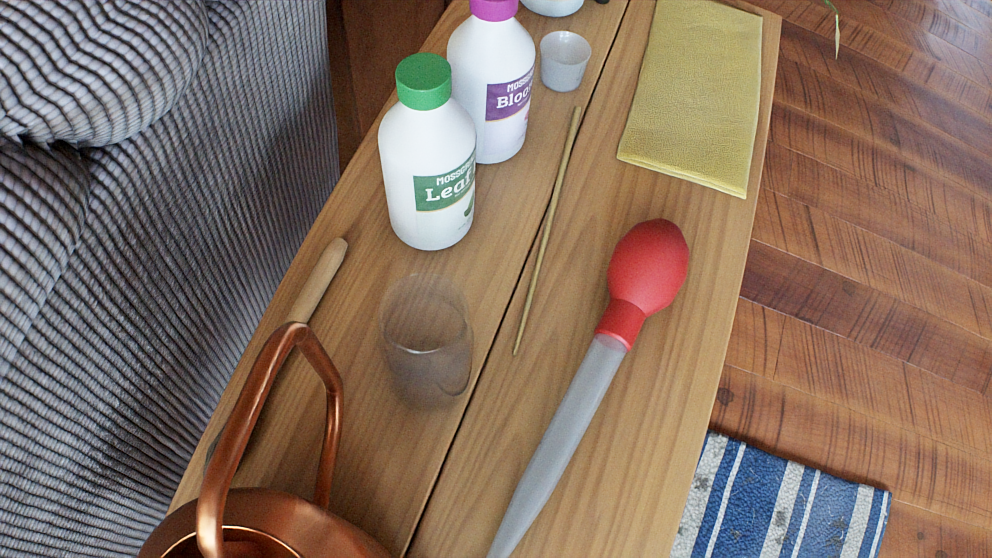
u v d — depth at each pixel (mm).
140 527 542
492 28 415
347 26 742
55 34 285
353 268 482
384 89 944
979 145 1500
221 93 451
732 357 1217
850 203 1381
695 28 599
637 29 598
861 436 1154
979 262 1335
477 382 453
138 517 533
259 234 606
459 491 419
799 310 1263
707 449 1131
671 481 424
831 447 1145
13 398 329
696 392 451
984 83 1619
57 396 374
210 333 575
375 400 442
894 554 1055
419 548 403
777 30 613
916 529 1074
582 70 571
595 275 486
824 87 1534
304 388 444
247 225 574
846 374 1208
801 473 1112
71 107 300
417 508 413
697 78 569
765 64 589
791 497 1097
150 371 487
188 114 420
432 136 390
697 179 523
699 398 449
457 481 422
